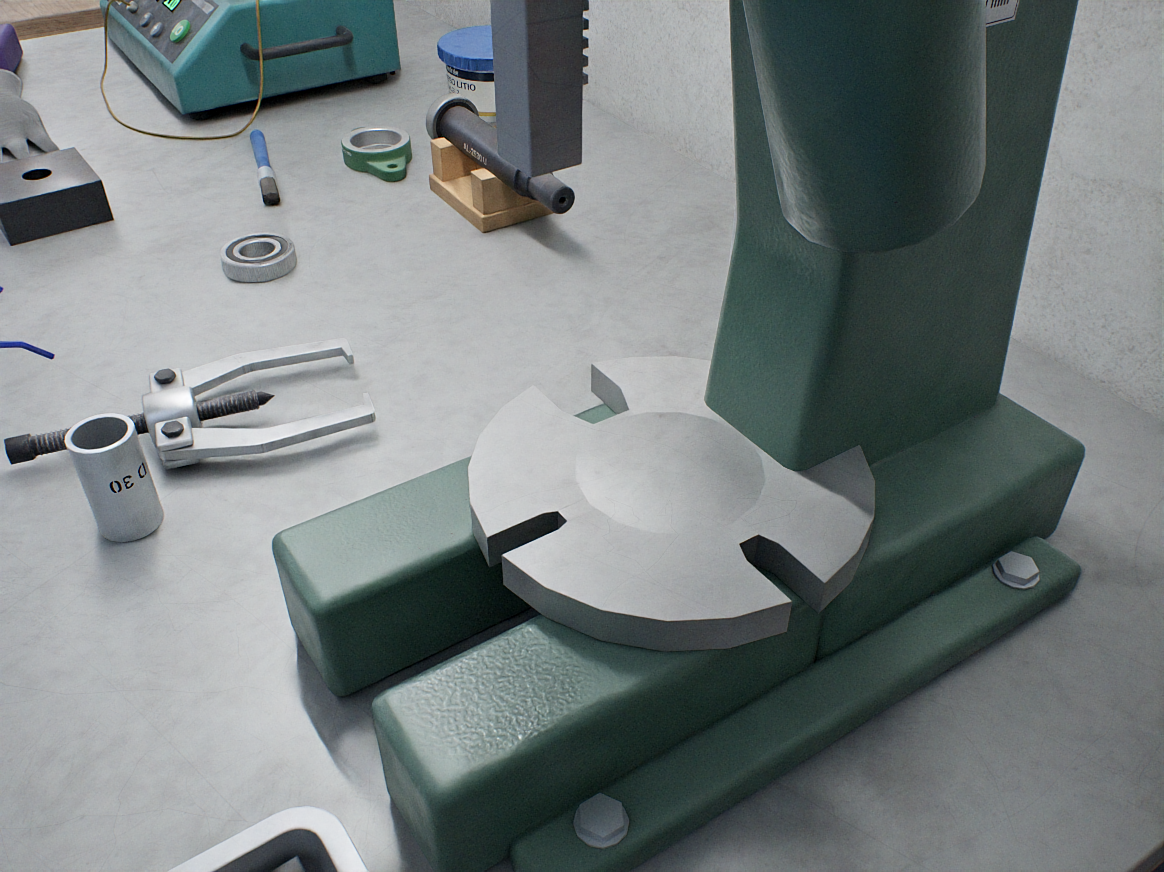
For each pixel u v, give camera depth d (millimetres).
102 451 592
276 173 1049
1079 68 713
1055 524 625
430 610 539
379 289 871
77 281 881
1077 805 495
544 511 516
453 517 545
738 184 507
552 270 896
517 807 450
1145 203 707
